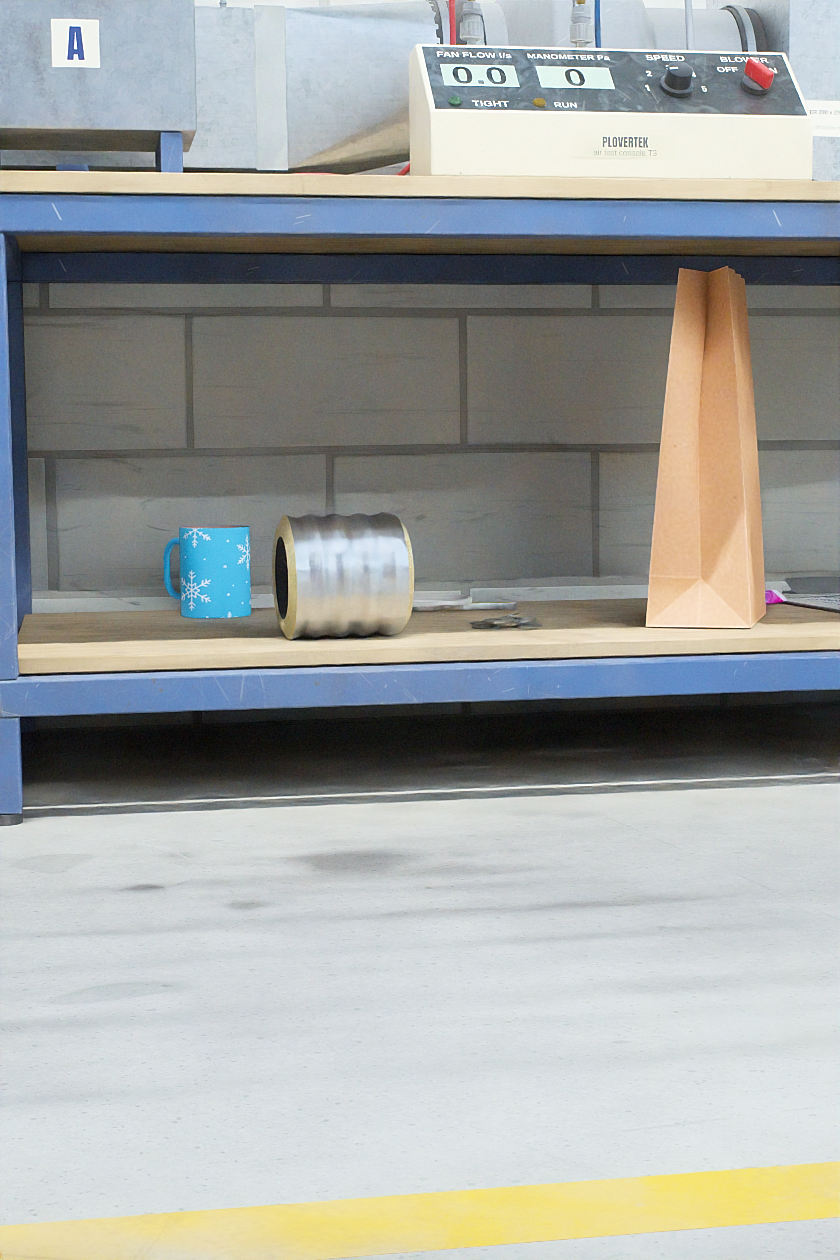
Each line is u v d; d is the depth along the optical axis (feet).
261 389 9.189
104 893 5.874
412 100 7.322
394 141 8.245
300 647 7.310
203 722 9.290
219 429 9.172
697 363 7.826
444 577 9.422
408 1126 3.844
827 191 7.205
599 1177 3.567
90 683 6.930
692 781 7.687
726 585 7.836
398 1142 3.757
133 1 6.848
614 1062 4.226
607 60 7.294
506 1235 3.309
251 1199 3.481
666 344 9.504
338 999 4.727
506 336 9.365
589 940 5.259
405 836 6.675
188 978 4.928
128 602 9.178
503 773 7.921
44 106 6.830
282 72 8.092
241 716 9.317
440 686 7.147
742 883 5.914
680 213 7.135
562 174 7.064
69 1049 4.358
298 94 8.114
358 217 6.937
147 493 9.142
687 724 9.227
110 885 5.980
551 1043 4.364
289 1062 4.250
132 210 6.802
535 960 5.063
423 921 5.488
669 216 7.129
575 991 4.774
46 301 8.989
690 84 7.194
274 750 8.580
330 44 8.104
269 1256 3.234
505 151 7.021
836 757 8.227
